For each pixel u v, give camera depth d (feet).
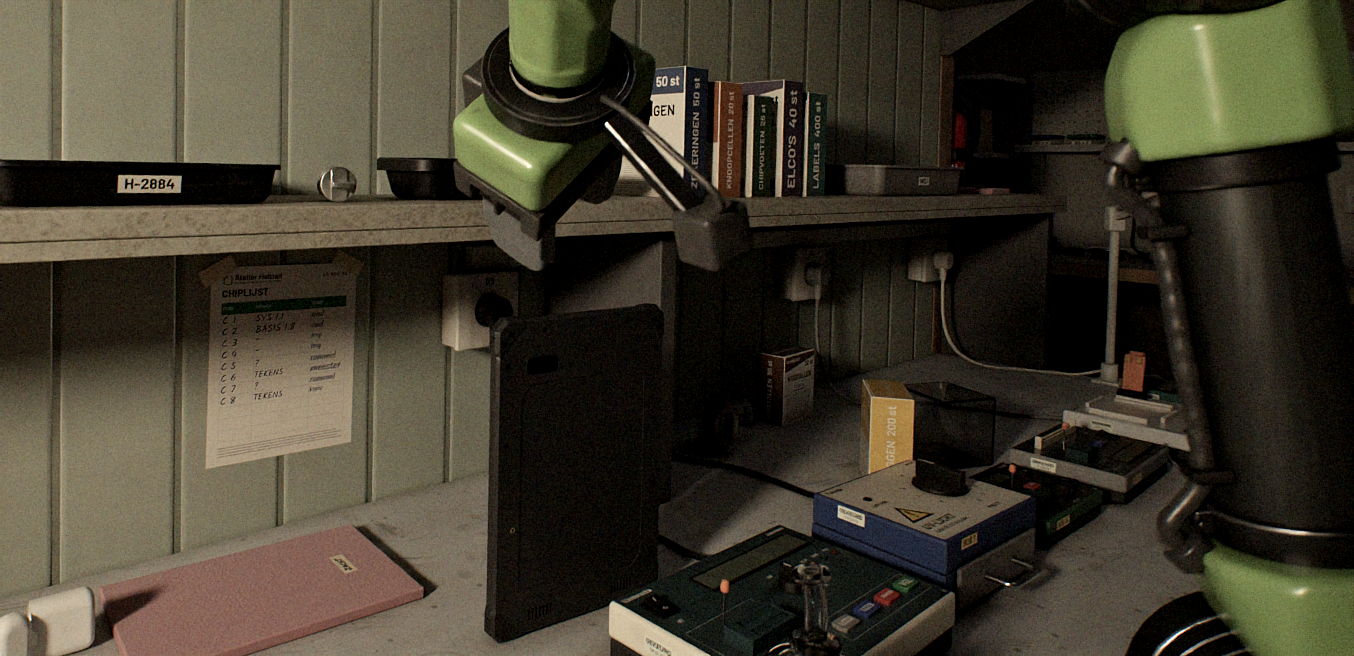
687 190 1.162
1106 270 8.182
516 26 1.121
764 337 4.366
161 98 2.463
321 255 2.796
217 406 2.591
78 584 2.320
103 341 2.386
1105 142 9.828
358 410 2.901
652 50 3.766
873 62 4.955
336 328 2.834
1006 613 2.259
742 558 2.202
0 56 2.208
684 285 3.955
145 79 2.434
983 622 2.211
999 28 10.809
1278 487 0.786
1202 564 0.821
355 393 2.892
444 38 3.073
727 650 1.785
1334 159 0.773
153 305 2.468
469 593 2.311
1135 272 7.996
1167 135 0.806
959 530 2.273
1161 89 0.806
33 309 2.275
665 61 3.822
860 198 3.591
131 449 2.443
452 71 3.102
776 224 3.213
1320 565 0.762
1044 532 2.639
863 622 1.906
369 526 2.727
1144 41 0.820
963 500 2.483
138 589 2.235
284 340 2.720
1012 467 2.762
